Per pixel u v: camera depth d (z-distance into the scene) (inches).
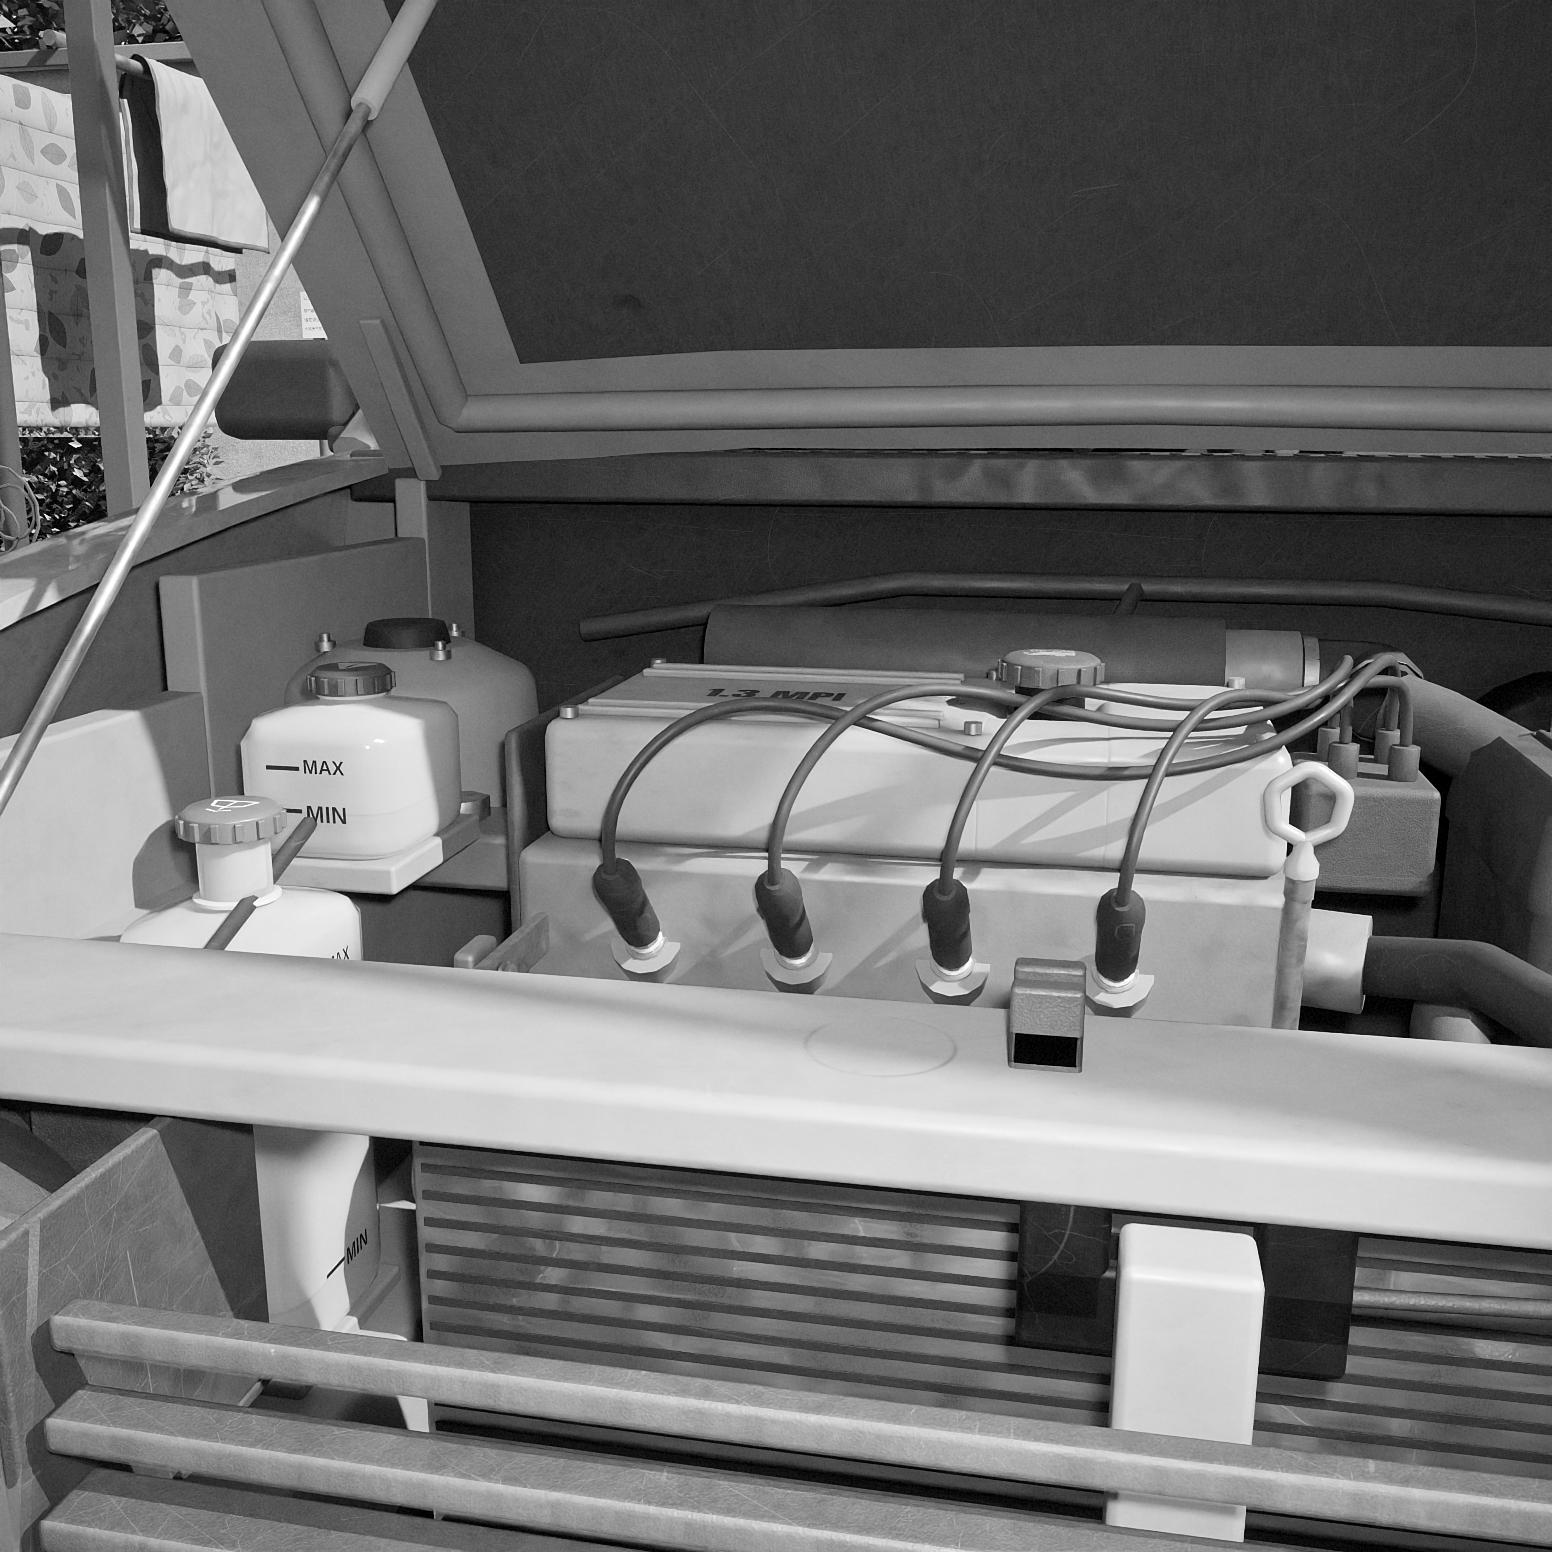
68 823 35.85
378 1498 17.41
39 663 43.10
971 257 43.95
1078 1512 24.70
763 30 38.74
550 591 58.10
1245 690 31.98
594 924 35.87
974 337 46.41
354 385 50.64
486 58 40.02
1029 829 34.15
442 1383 17.23
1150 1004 33.66
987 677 45.36
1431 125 38.44
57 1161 23.17
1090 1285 18.67
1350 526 52.01
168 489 27.08
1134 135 39.96
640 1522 16.76
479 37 39.52
